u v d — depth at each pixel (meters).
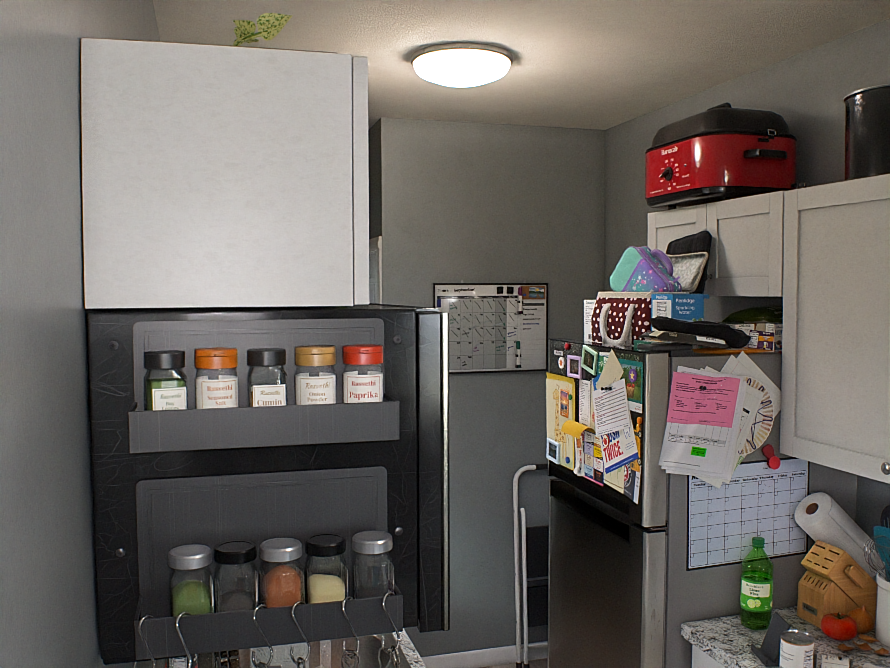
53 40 0.746
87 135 0.907
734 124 2.586
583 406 2.628
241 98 0.951
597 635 2.555
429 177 3.832
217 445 0.880
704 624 2.283
